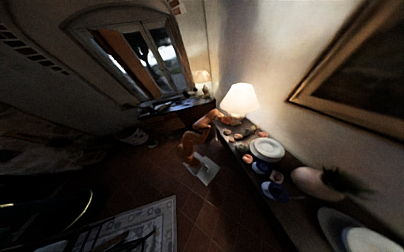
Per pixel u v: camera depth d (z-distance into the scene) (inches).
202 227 40.30
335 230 16.82
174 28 52.67
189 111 76.46
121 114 80.96
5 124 52.19
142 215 46.28
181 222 42.50
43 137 62.14
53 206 39.99
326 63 14.81
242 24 28.49
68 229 42.19
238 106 28.30
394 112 11.61
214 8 38.11
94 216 49.06
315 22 15.22
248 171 27.06
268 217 27.20
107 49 44.21
